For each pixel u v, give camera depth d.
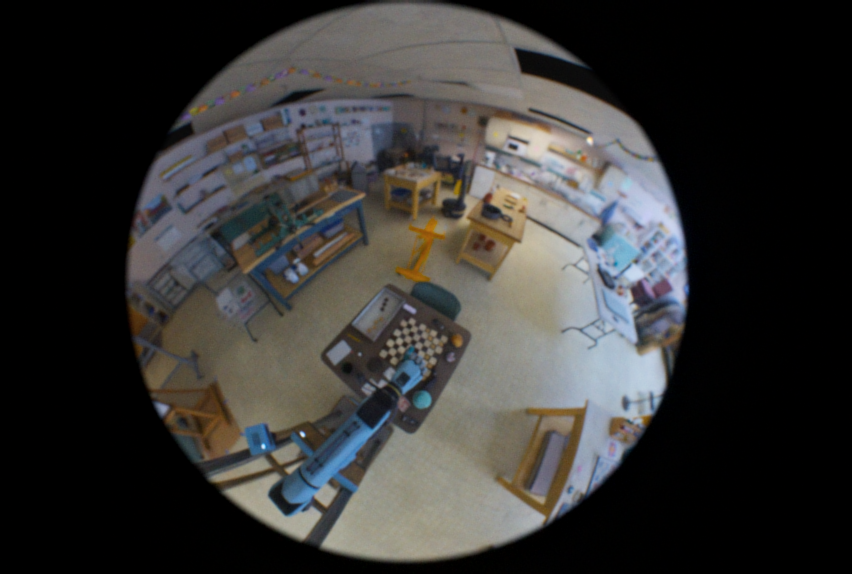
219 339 1.530
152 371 0.879
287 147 2.281
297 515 0.559
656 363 1.142
